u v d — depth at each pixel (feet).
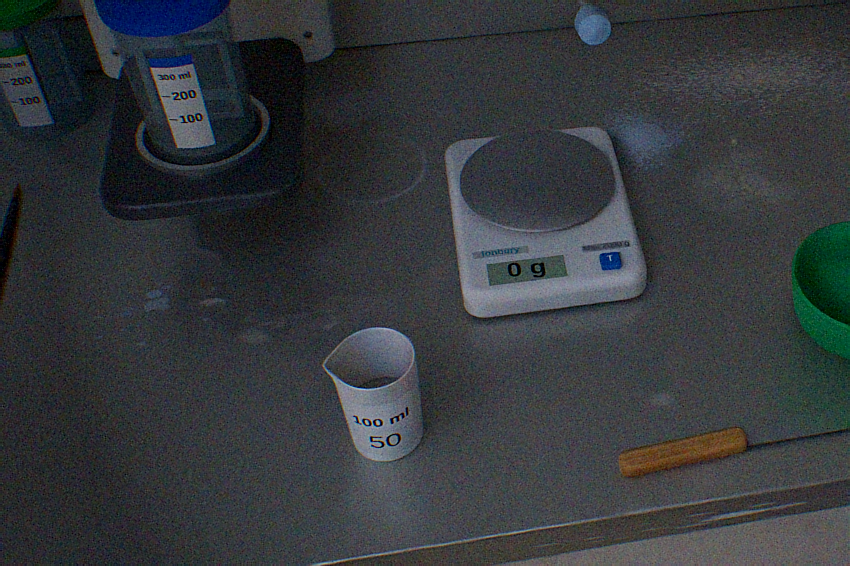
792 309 3.248
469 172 3.418
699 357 3.115
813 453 2.911
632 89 3.920
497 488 2.809
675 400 3.012
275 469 2.825
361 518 2.739
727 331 3.183
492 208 3.314
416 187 3.545
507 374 3.053
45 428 2.885
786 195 3.576
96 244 3.332
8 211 3.380
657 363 3.096
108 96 3.800
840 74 4.018
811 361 3.119
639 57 4.048
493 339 3.135
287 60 3.422
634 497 2.804
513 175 3.415
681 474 2.854
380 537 2.705
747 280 3.319
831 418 2.961
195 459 2.837
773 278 3.328
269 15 3.444
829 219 3.508
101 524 2.704
